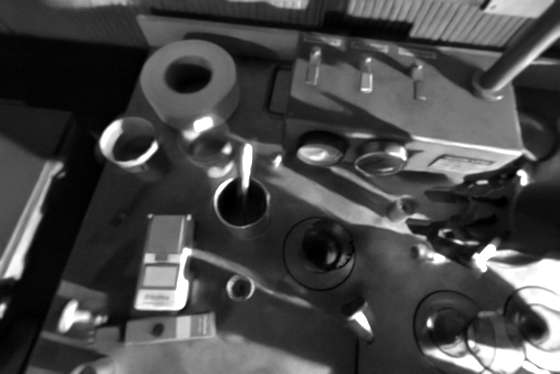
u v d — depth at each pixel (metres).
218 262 0.399
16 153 0.430
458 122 0.369
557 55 0.497
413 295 0.389
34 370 0.348
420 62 0.379
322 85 0.386
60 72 0.709
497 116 0.374
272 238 0.413
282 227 0.419
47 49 0.636
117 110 0.845
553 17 0.284
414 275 0.398
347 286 0.391
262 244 0.409
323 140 0.367
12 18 0.566
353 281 0.394
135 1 0.497
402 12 0.456
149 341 0.346
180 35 0.508
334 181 0.448
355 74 0.395
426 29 0.479
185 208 0.427
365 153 0.376
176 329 0.350
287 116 0.367
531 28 0.307
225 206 0.400
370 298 0.386
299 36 0.420
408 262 0.405
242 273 0.394
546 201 0.236
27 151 0.431
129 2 0.500
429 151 0.382
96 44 0.604
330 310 0.379
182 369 0.351
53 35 0.595
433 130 0.364
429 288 0.392
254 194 0.411
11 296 0.393
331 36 0.420
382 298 0.386
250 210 0.423
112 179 0.441
